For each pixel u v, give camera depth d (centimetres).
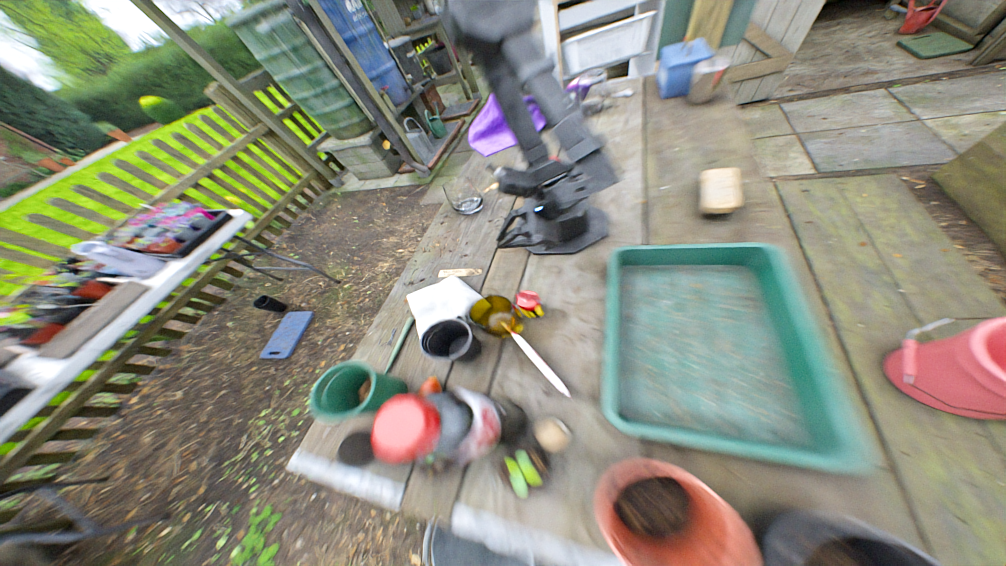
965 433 79.7
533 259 60.0
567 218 53.6
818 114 174.3
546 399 42.2
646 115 83.1
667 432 31.9
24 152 876.3
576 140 33.3
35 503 148.3
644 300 47.7
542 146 47.0
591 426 38.6
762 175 57.8
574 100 34.6
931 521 72.2
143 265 112.6
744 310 42.3
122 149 883.2
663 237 54.8
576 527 32.8
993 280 99.9
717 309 43.4
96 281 111.0
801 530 22.0
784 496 30.1
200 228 124.0
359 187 279.5
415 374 50.5
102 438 164.0
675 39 96.7
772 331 39.6
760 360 37.9
